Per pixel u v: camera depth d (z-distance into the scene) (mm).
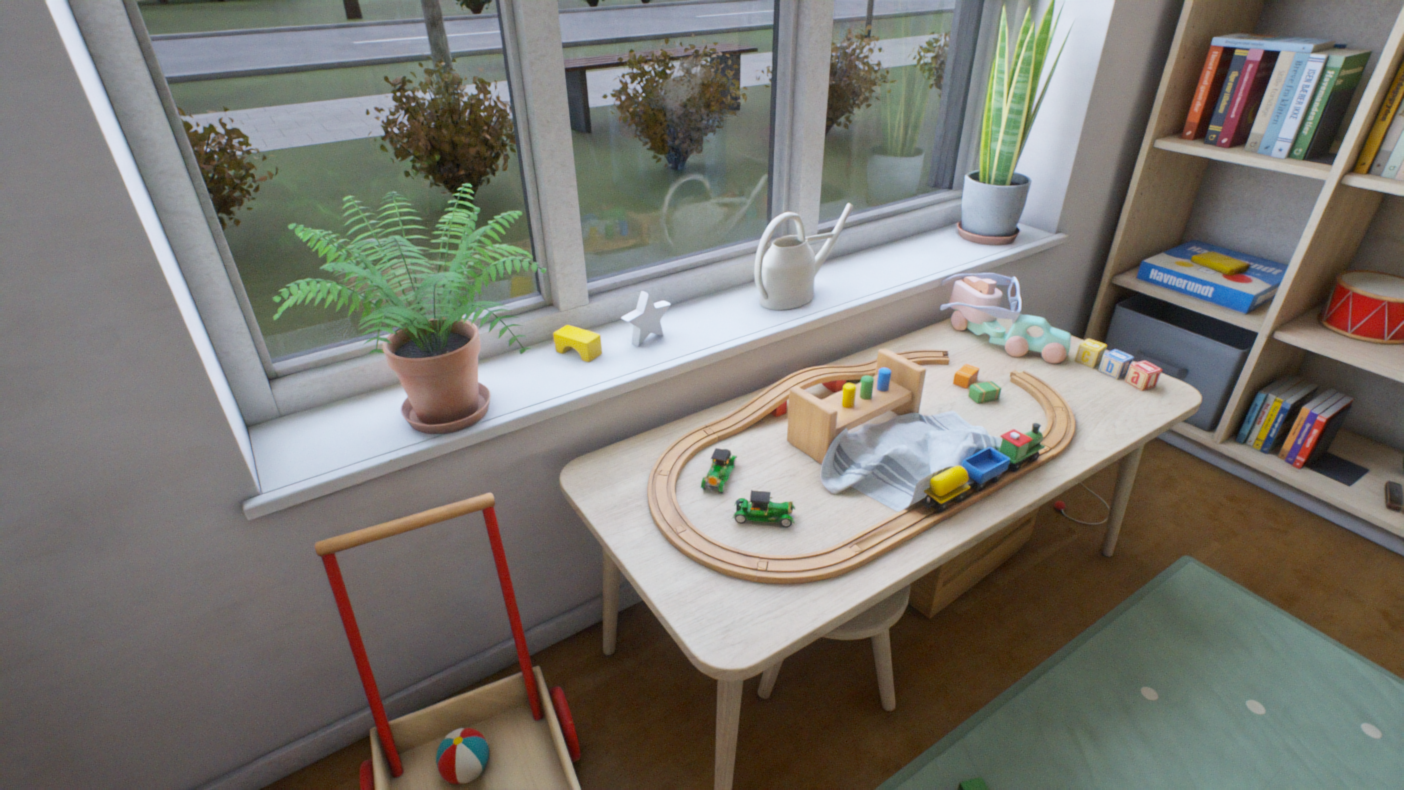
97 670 991
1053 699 1324
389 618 1221
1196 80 1766
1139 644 1423
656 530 1091
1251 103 1657
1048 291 1932
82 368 830
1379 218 1721
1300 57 1535
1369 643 1424
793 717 1309
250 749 1183
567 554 1383
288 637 1131
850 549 1034
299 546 1074
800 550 1051
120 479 903
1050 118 1749
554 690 1231
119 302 822
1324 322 1699
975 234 1778
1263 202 1906
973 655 1415
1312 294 1735
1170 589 1541
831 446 1184
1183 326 2148
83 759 1035
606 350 1345
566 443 1264
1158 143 1776
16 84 701
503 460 1207
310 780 1224
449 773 1091
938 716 1306
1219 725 1276
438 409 1110
